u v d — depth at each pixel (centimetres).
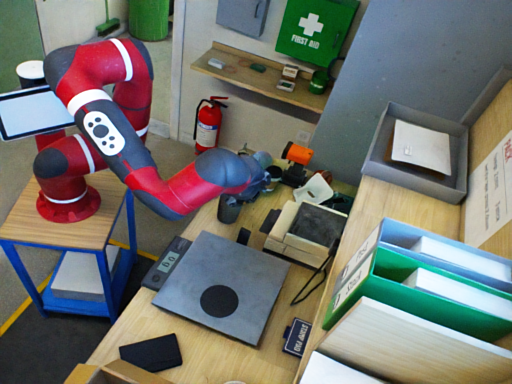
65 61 83.4
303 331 114.0
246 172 80.6
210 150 76.8
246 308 112.5
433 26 114.2
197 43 231.0
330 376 63.8
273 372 106.3
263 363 107.5
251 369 105.9
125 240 228.2
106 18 348.7
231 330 107.5
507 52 112.1
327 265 133.1
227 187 77.7
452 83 124.3
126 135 80.7
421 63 123.1
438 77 124.4
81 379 85.2
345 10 179.4
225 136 276.1
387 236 66.8
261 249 132.7
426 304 56.8
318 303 122.7
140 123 114.1
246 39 219.0
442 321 58.9
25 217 140.1
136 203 247.8
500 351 50.7
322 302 75.6
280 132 257.3
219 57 222.2
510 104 99.5
